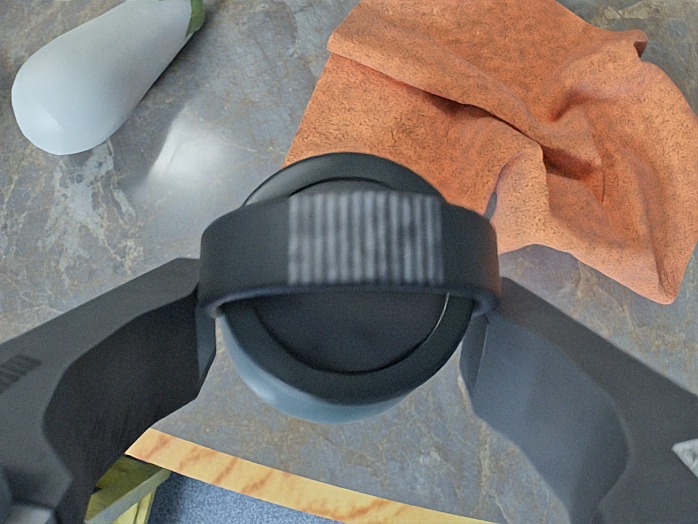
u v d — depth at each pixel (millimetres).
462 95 343
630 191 344
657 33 410
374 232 74
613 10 411
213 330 125
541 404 94
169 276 111
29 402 66
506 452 327
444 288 77
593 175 356
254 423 321
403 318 102
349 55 364
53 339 82
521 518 317
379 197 75
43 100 280
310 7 388
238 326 99
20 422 62
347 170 107
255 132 362
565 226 304
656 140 374
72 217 341
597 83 366
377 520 315
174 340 103
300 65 376
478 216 85
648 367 84
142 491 775
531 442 97
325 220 75
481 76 351
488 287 84
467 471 323
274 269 76
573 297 352
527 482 323
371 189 107
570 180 359
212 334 124
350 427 325
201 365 114
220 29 379
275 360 98
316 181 106
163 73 368
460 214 81
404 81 359
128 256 338
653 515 52
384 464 321
